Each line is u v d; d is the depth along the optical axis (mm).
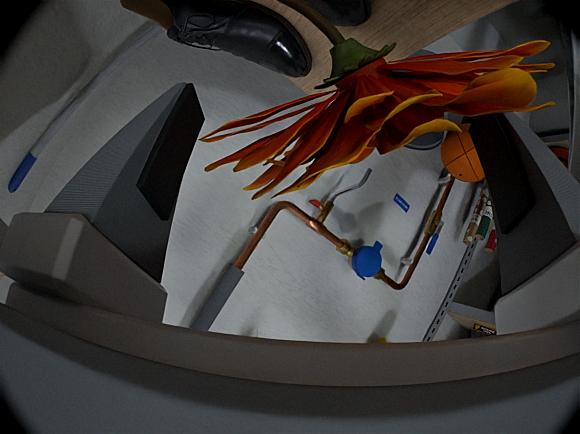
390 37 274
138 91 677
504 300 52
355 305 928
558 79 732
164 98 61
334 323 903
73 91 488
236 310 794
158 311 58
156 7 336
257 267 813
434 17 216
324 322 891
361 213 925
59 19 281
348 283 916
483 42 725
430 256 1043
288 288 846
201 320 685
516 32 716
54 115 471
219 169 768
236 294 793
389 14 245
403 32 257
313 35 336
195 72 730
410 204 999
